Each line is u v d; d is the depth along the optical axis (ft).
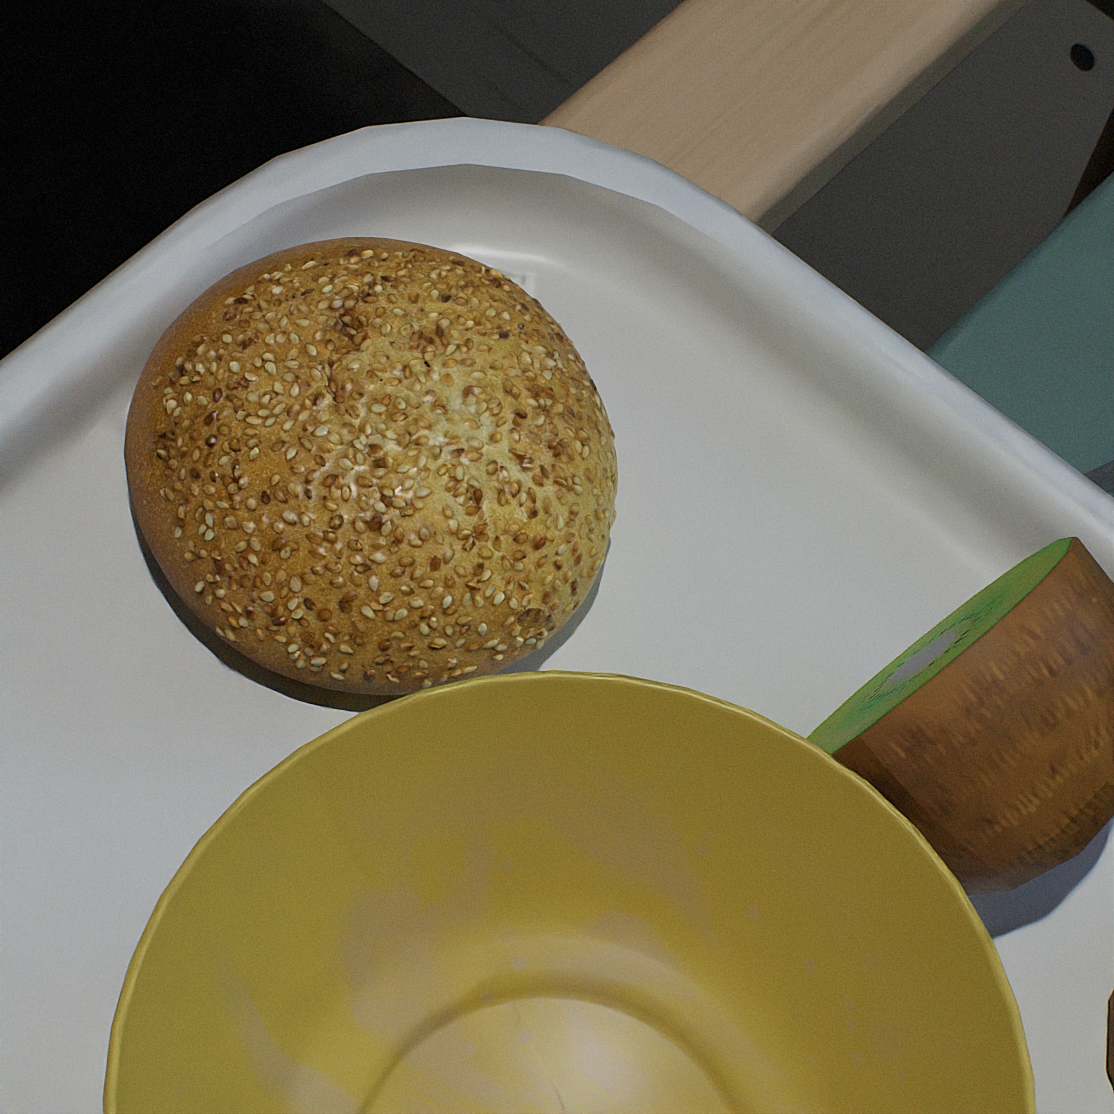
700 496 1.512
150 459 1.416
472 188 1.556
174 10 4.798
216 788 1.413
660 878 1.348
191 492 1.392
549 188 1.549
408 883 1.334
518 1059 1.348
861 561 1.500
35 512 1.478
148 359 1.458
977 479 1.481
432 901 1.345
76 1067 1.342
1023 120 3.746
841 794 1.290
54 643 1.444
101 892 1.383
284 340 1.403
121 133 4.672
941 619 1.487
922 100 3.866
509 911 1.360
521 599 1.393
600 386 1.540
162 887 1.387
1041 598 1.285
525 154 1.544
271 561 1.374
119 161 4.646
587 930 1.363
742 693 1.458
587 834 1.342
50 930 1.373
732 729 1.301
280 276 1.434
